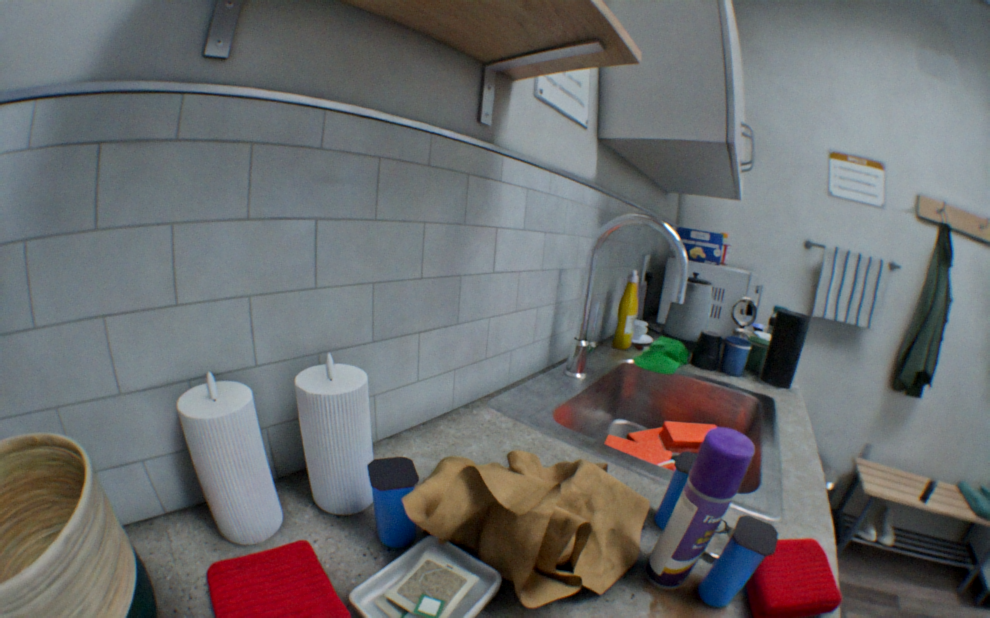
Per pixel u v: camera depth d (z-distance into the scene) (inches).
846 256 39.01
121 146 6.90
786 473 15.53
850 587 26.77
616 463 17.95
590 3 10.57
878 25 22.12
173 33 6.83
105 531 4.40
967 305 21.92
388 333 17.72
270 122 10.83
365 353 16.90
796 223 46.82
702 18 20.60
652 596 9.52
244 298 11.90
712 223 58.11
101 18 4.38
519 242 24.28
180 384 10.34
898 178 30.19
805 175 43.76
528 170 23.25
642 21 24.35
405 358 18.94
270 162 11.35
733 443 8.71
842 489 41.66
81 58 4.52
